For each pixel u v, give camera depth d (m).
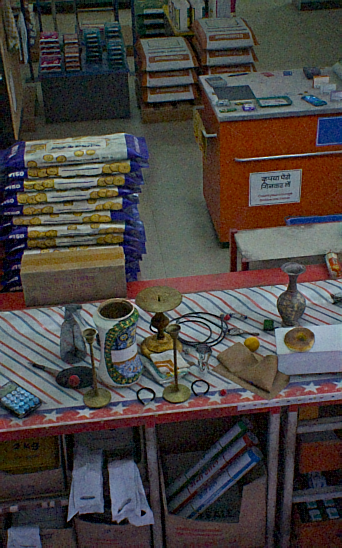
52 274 2.659
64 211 2.752
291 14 9.246
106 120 6.464
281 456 2.673
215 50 6.288
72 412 2.280
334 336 2.383
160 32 8.107
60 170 2.660
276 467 2.476
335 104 4.188
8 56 4.215
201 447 3.038
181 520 2.509
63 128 6.336
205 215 4.972
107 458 2.516
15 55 4.631
